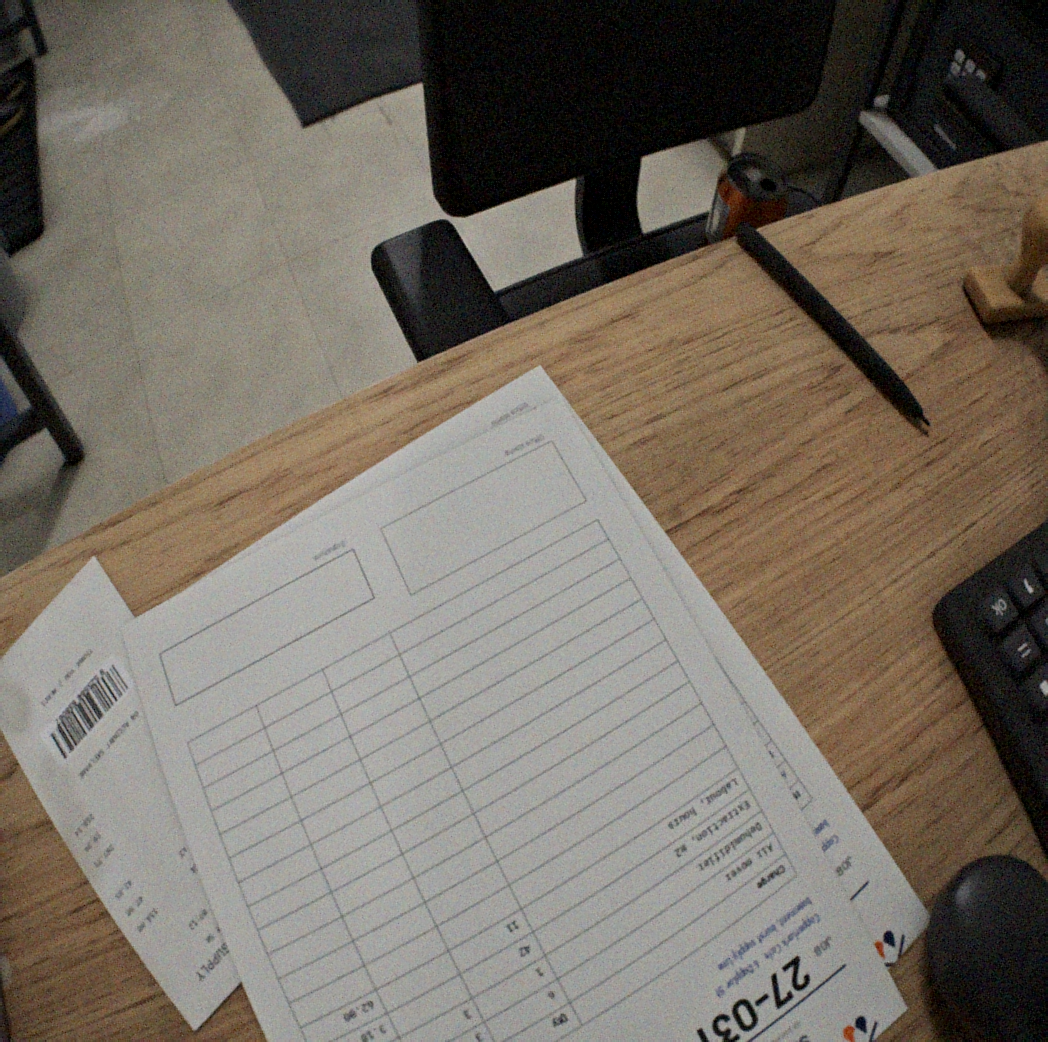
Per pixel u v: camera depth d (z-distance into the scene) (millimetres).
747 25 636
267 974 264
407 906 279
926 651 330
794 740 312
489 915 280
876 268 423
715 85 677
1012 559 336
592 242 848
